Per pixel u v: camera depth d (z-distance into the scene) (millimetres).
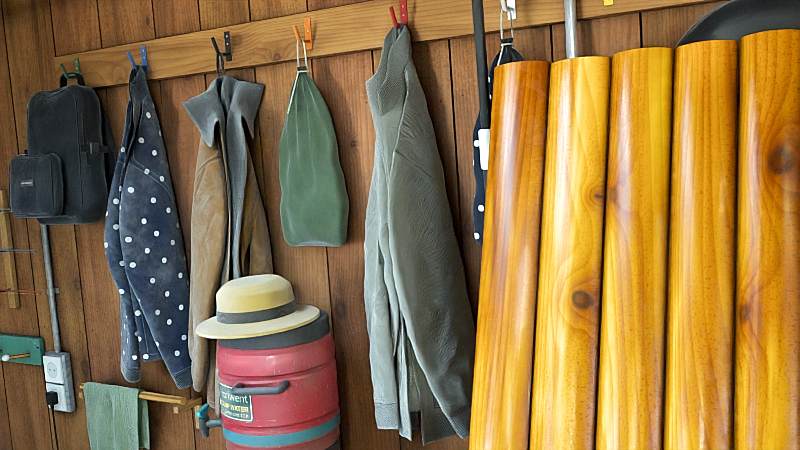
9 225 2604
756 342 1207
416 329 1685
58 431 2612
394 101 1722
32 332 2619
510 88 1498
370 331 1810
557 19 1593
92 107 2232
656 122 1351
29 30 2447
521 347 1400
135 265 2099
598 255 1367
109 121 2316
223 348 1715
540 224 1440
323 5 1893
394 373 1733
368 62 1849
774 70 1265
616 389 1299
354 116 1886
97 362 2471
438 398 1718
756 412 1189
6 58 2518
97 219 2243
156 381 2345
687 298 1269
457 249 1755
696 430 1225
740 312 1235
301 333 1692
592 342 1343
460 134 1753
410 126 1711
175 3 2130
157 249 2137
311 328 1709
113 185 2106
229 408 1714
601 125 1405
